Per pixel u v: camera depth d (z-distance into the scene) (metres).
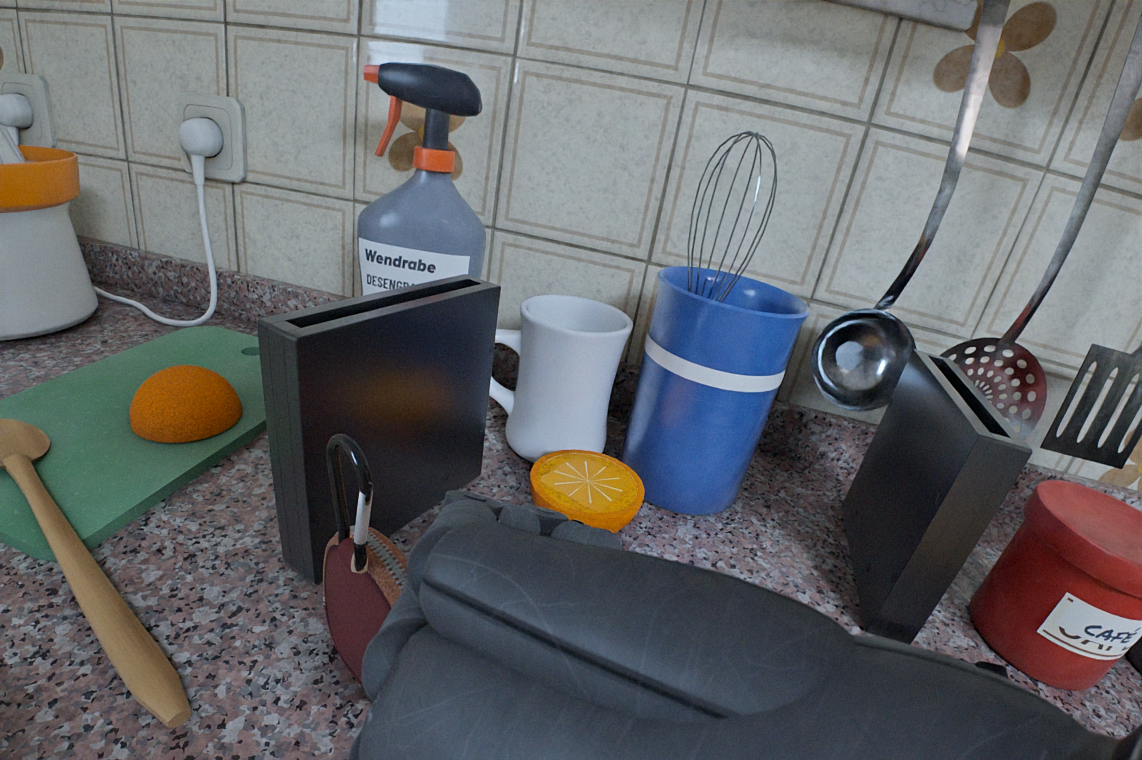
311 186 0.537
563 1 0.428
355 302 0.284
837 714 0.054
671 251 0.495
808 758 0.052
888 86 0.406
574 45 0.440
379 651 0.089
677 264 0.499
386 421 0.305
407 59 0.470
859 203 0.446
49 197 0.443
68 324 0.494
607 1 0.422
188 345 0.503
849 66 0.407
